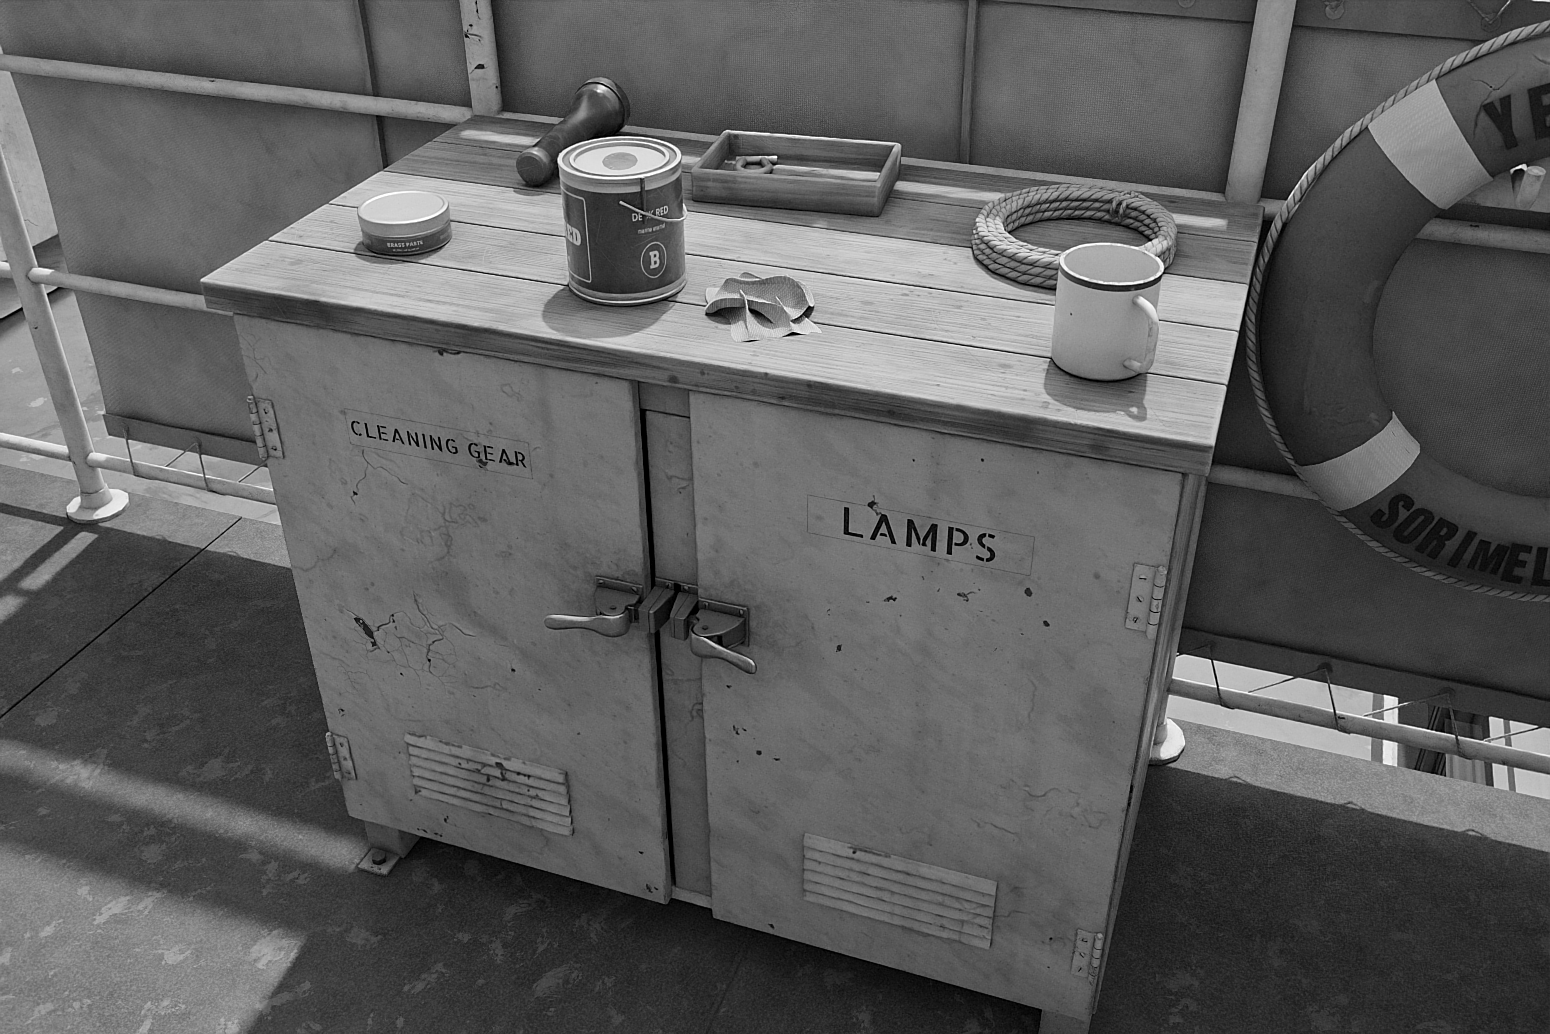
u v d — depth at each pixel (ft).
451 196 5.069
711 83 5.663
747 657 4.342
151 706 6.722
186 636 7.159
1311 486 5.241
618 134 5.605
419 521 4.767
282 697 6.770
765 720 4.703
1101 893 4.597
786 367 3.982
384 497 4.764
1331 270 4.724
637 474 4.355
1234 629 6.127
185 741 6.521
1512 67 4.285
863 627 4.360
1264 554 5.895
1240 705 6.178
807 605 4.390
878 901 4.954
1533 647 5.703
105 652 7.058
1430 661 5.897
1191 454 3.656
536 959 5.492
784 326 4.150
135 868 5.888
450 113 5.986
